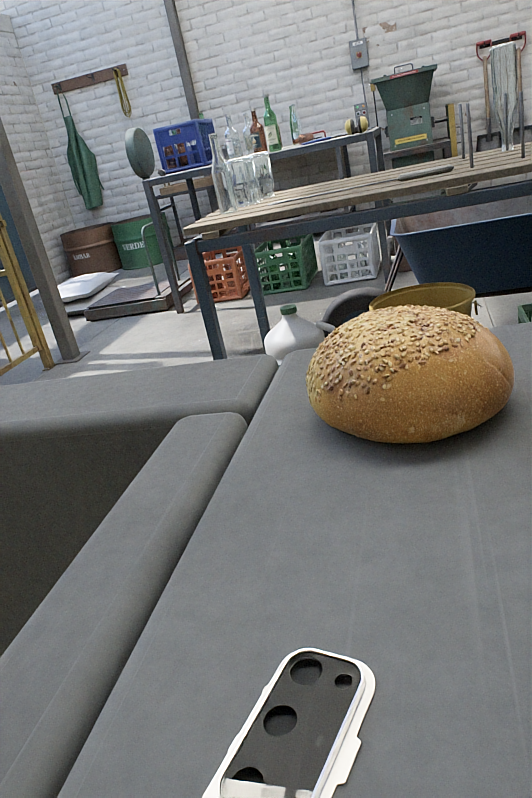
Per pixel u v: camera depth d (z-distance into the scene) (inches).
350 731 4.51
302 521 7.08
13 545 13.37
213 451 9.29
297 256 149.99
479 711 4.47
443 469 7.47
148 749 4.75
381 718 4.58
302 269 150.78
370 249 145.14
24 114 236.48
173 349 128.90
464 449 7.79
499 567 5.76
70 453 11.92
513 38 201.00
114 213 257.01
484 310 110.91
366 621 5.48
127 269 242.05
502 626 5.12
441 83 211.05
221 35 219.82
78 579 6.95
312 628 5.54
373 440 8.13
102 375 13.81
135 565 6.98
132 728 4.95
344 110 221.25
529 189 48.12
